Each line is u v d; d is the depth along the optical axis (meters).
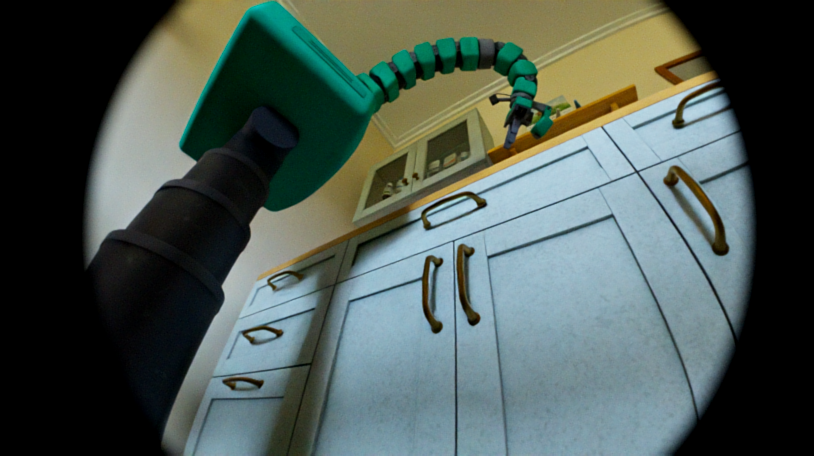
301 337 0.652
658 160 0.406
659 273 0.317
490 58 0.872
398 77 0.865
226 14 1.289
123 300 0.232
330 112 0.509
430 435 0.352
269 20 0.411
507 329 0.395
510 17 1.748
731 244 0.280
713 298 0.265
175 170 0.896
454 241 0.561
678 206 0.348
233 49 0.432
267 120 0.484
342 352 0.548
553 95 1.621
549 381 0.325
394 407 0.415
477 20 1.779
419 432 0.362
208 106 0.506
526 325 0.384
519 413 0.321
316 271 0.805
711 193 0.335
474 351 0.394
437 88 2.125
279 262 1.145
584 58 1.688
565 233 0.437
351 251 0.749
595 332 0.329
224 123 0.532
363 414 0.435
